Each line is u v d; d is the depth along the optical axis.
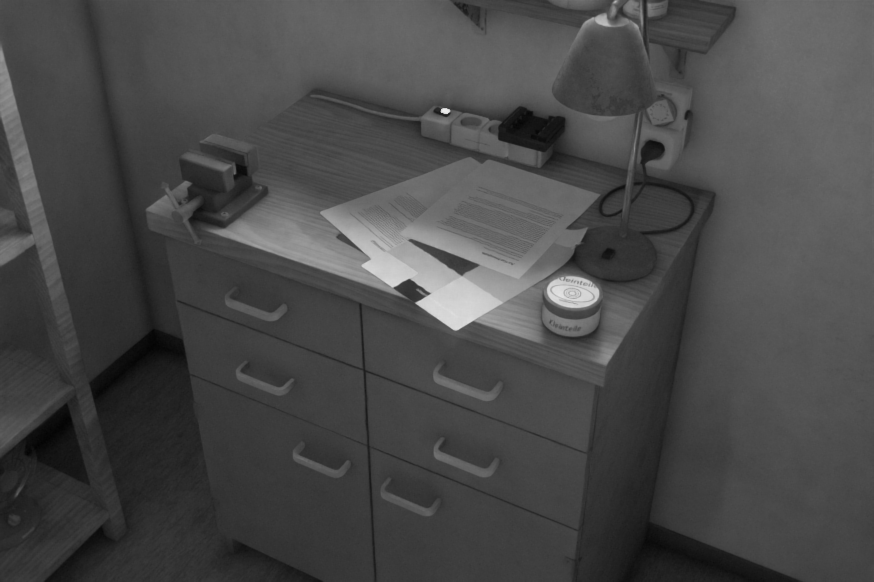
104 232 2.537
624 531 2.055
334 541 2.038
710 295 1.910
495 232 1.696
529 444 1.627
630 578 2.243
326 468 1.861
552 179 1.827
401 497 1.859
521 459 1.654
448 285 1.588
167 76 2.283
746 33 1.624
